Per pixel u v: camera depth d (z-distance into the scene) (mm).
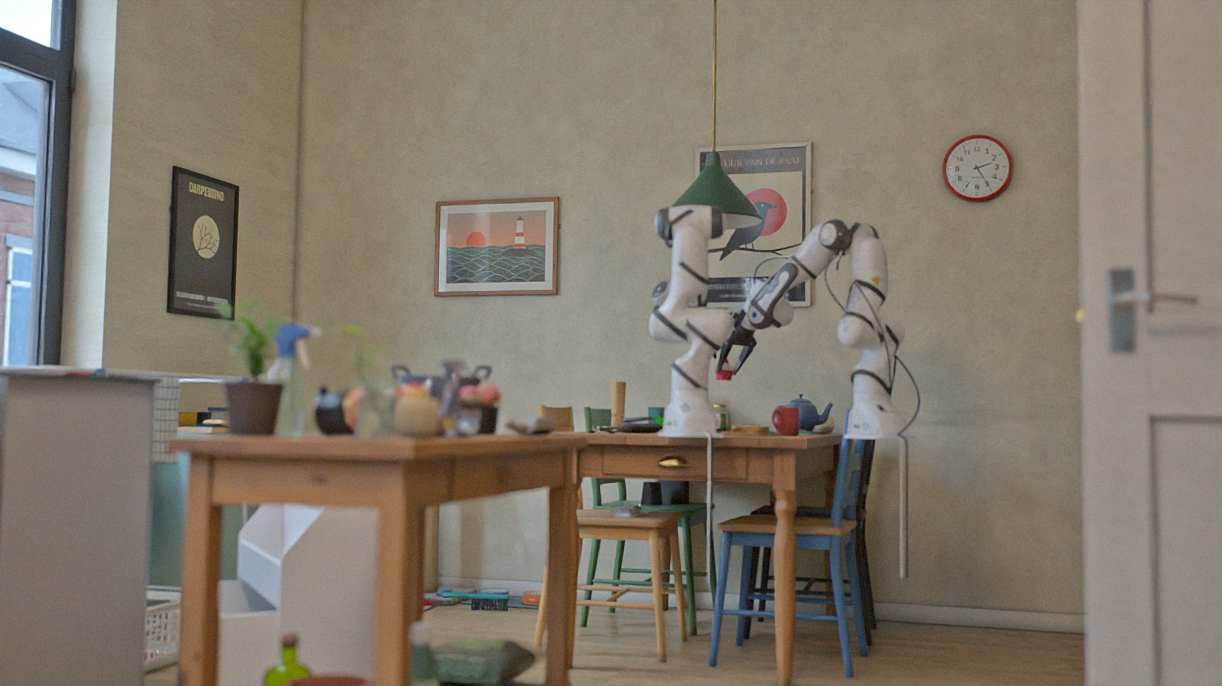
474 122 5528
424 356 5519
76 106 4590
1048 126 4789
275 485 2000
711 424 3478
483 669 2540
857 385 3738
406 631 1931
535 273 5377
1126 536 2084
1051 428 4706
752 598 4228
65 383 2491
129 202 4627
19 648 2375
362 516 2870
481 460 2233
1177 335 2079
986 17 4890
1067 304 4721
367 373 5598
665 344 5187
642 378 5207
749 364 5074
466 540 5394
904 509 4847
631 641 4292
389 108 5662
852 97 5026
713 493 5080
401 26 5674
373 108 5687
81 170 4562
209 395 5100
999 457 4755
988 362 4792
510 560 5325
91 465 2557
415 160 5603
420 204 5579
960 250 4854
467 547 5390
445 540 5423
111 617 2609
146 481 2713
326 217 5720
